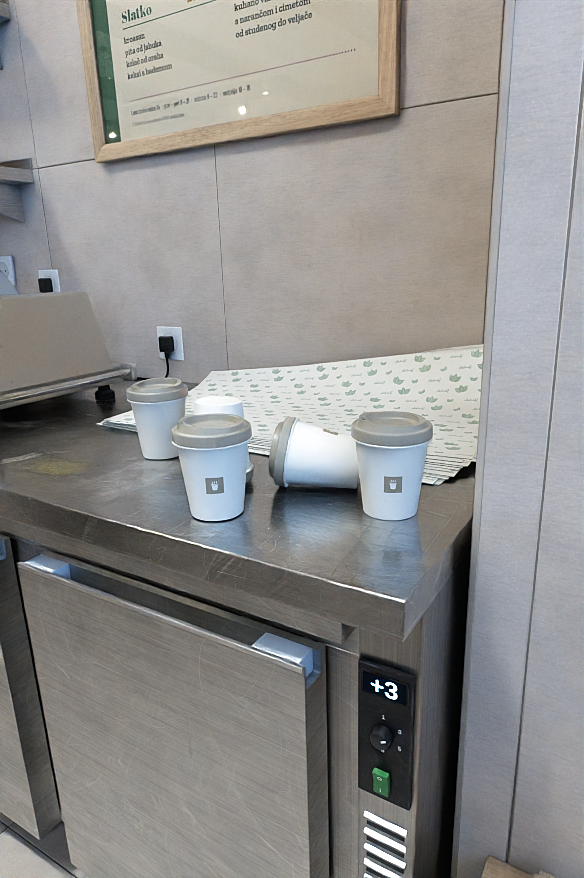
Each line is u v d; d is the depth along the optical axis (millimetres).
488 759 721
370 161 1137
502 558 645
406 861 681
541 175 532
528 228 549
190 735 773
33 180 1622
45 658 915
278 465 746
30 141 1596
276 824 728
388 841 684
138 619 766
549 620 635
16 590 992
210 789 781
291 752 680
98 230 1552
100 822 961
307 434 755
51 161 1573
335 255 1225
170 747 803
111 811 933
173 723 785
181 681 753
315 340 1301
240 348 1412
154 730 813
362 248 1191
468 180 1056
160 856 891
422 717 625
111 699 848
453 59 1019
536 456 598
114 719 858
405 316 1181
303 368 1284
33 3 1466
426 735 648
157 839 883
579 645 625
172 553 664
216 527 679
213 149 1311
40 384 1184
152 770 841
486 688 697
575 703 644
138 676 799
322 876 755
